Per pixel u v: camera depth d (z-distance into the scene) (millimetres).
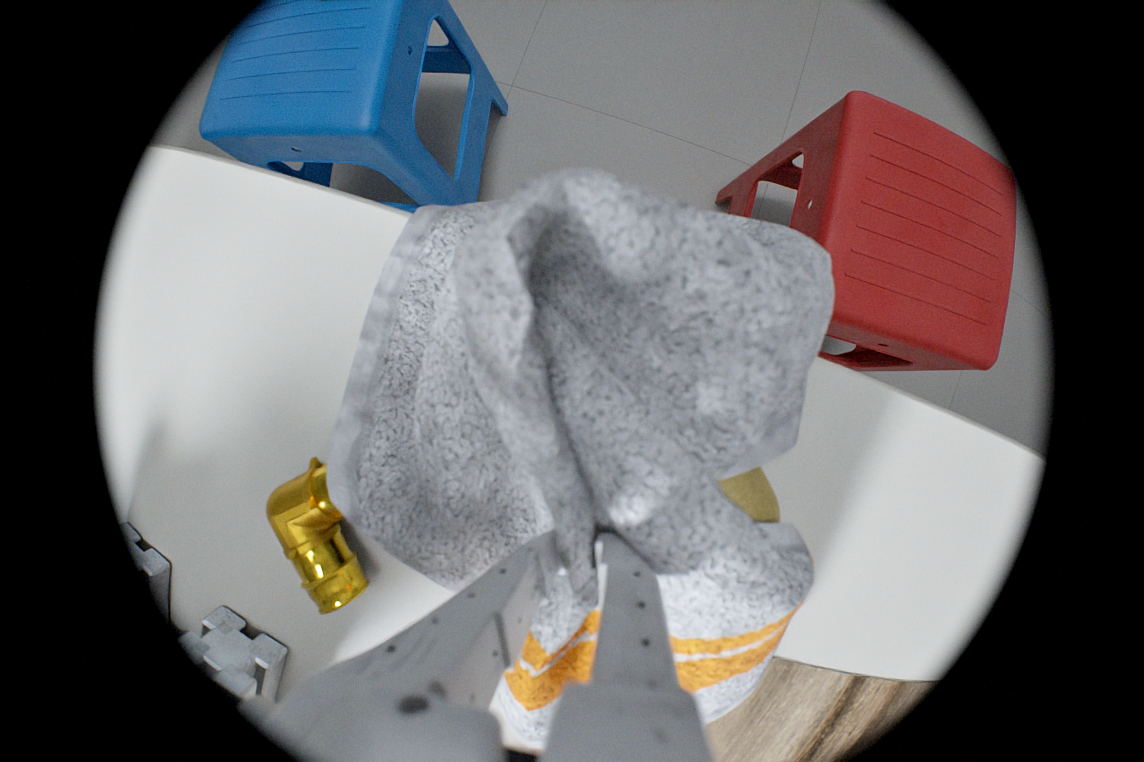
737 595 99
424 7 485
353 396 140
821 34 834
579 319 115
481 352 90
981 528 153
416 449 132
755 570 99
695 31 848
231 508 166
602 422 97
